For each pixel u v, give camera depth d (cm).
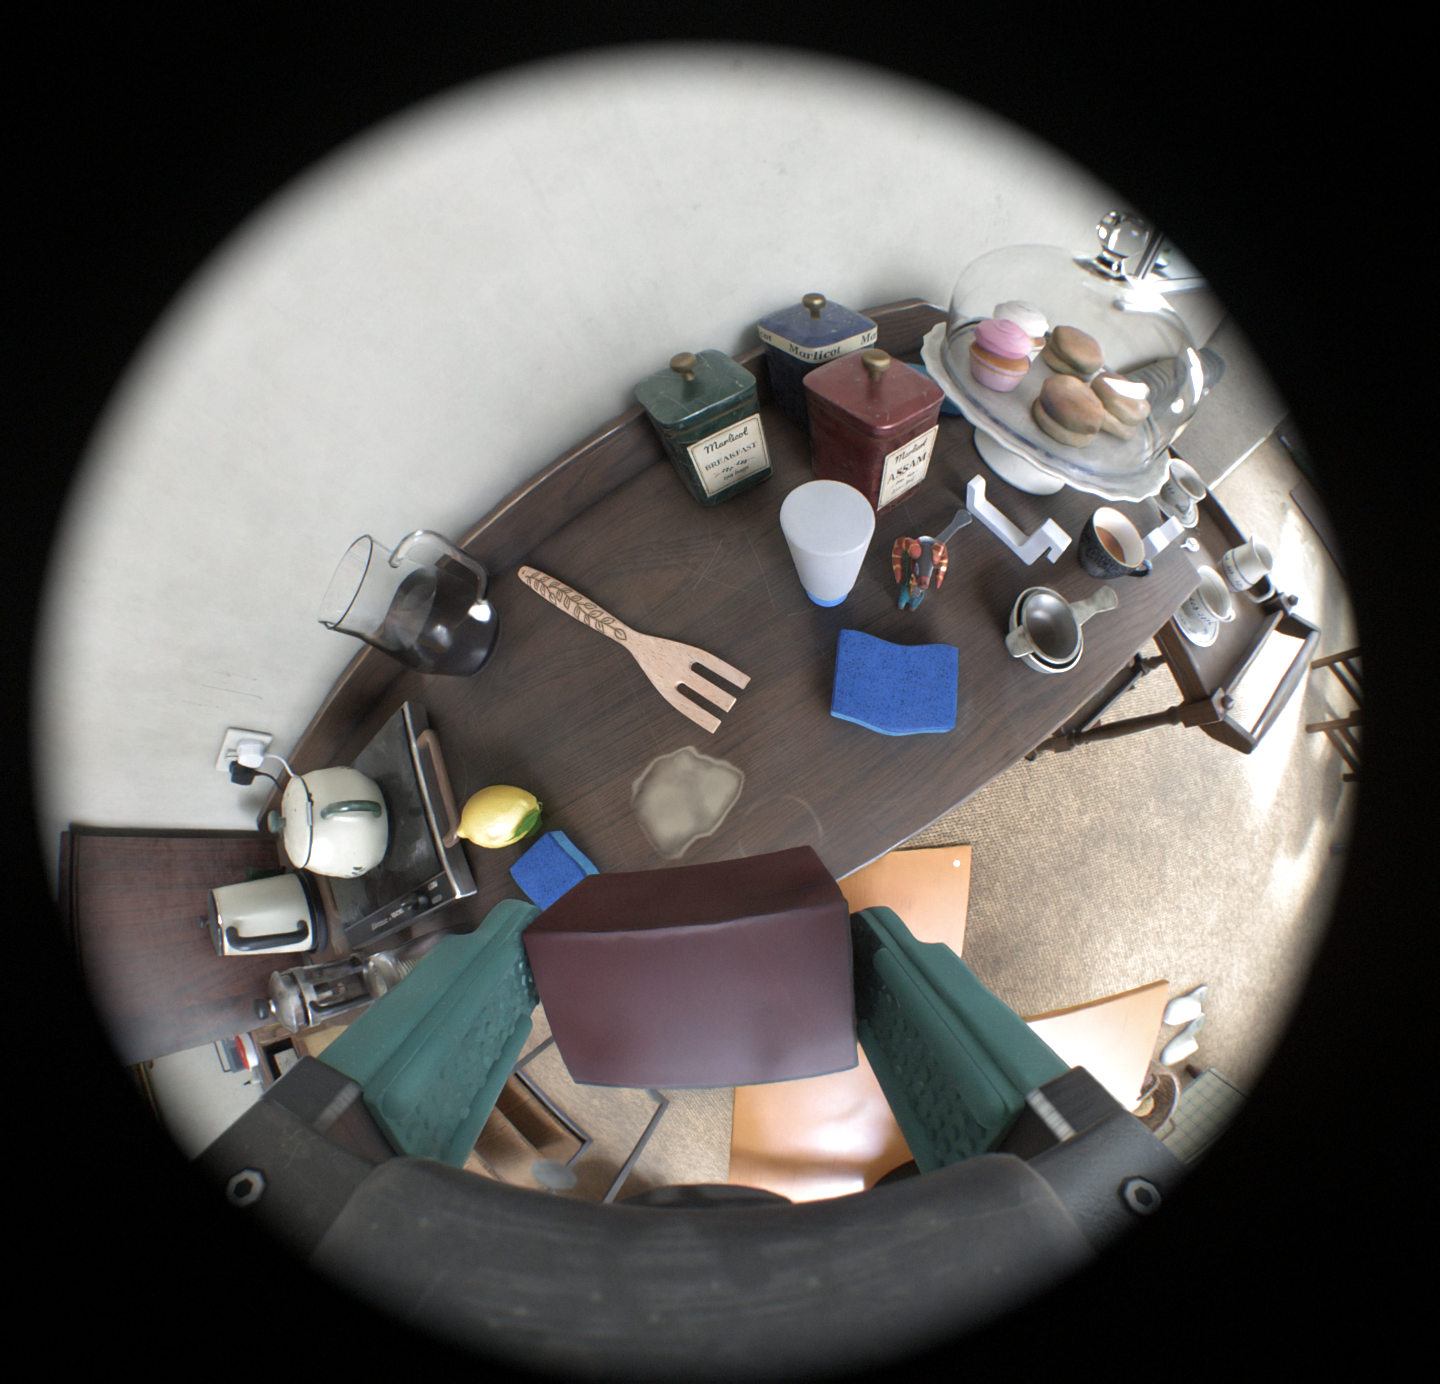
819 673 32.1
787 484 35.6
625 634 36.5
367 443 23.4
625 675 36.9
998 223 17.2
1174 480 28.9
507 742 39.8
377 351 17.0
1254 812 54.4
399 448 26.0
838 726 31.0
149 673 19.3
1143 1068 15.7
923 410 20.5
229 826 49.4
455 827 35.6
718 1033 7.3
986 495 29.6
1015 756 26.2
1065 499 26.7
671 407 25.7
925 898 97.4
